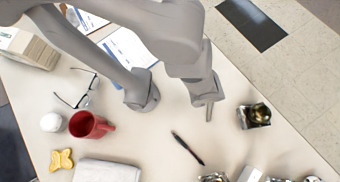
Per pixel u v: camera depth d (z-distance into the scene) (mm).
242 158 518
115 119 589
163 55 220
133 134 568
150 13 192
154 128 568
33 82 661
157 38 194
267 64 1384
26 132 601
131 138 564
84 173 511
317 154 505
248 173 462
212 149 533
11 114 948
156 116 580
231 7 1586
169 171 524
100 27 713
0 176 850
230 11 1573
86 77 649
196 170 518
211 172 513
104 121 559
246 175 465
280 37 1449
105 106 606
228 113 563
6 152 888
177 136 542
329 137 1182
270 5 1557
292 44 1420
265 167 506
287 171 498
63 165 546
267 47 1431
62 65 674
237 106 568
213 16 1572
